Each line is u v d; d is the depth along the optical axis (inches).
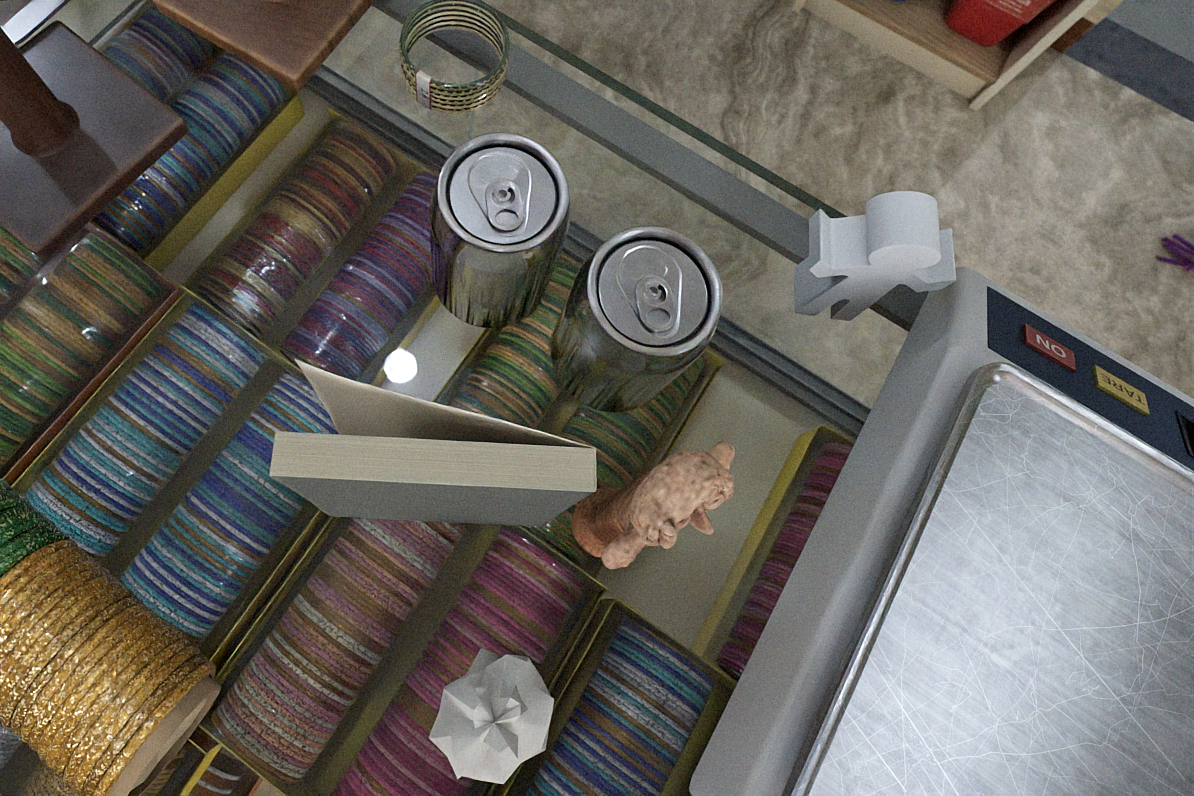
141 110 19.37
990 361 15.56
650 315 14.44
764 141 64.94
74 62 19.74
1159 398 16.72
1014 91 68.31
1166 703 12.91
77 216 18.36
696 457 11.12
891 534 14.23
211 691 14.09
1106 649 13.16
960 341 15.81
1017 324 16.91
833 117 66.20
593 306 14.20
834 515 16.01
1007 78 63.21
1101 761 12.55
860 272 16.59
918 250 15.36
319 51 20.37
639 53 67.36
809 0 69.24
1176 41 71.42
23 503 15.27
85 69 19.69
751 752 13.29
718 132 64.98
